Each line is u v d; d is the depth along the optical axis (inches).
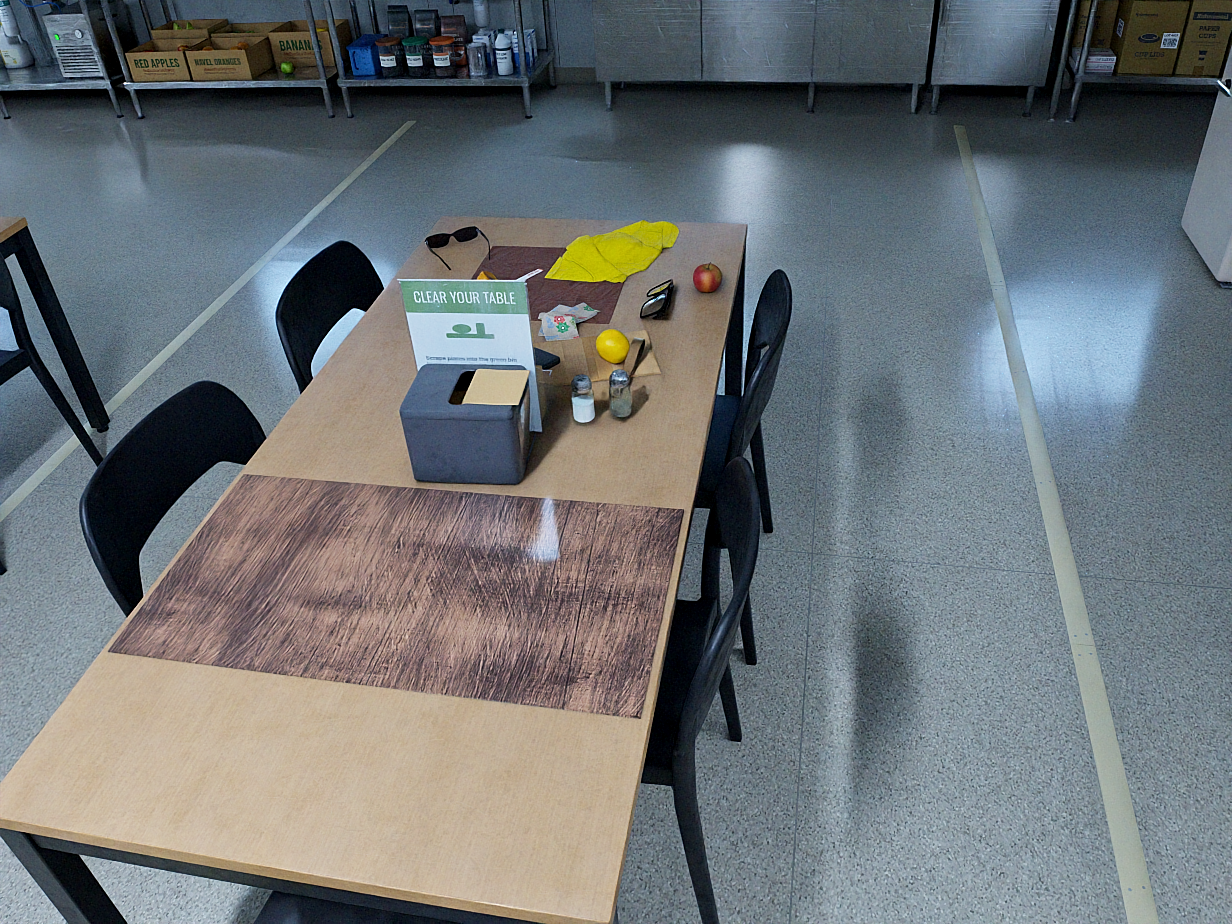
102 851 47.31
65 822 46.28
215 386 74.83
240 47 226.11
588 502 63.24
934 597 94.58
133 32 248.33
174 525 109.75
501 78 211.87
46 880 50.31
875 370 127.12
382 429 71.30
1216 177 140.99
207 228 177.30
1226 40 183.74
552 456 67.55
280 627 55.82
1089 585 94.60
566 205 175.80
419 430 63.18
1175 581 94.31
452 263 92.71
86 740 50.16
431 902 42.99
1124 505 103.55
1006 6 185.97
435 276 90.71
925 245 155.33
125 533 66.71
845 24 194.60
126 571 65.76
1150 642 88.46
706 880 63.44
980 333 133.07
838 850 74.18
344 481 66.60
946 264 149.76
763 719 84.33
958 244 155.03
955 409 119.23
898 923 69.35
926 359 128.57
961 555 98.97
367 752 48.74
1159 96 207.51
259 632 55.59
